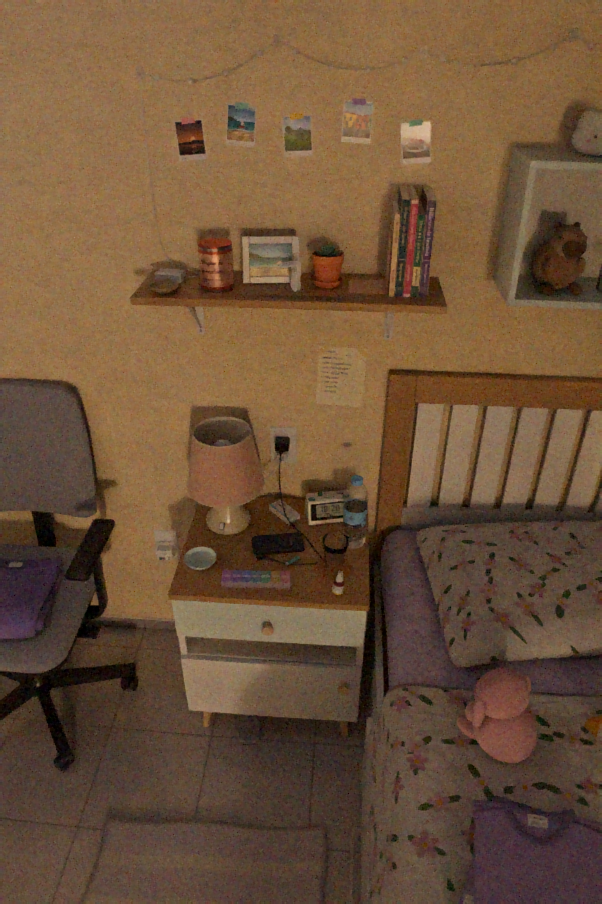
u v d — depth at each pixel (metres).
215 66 1.372
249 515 1.865
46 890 1.610
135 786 1.852
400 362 1.717
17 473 1.896
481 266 1.563
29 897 1.595
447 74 1.347
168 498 2.023
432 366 1.716
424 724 1.389
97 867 1.652
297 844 1.709
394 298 1.459
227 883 1.629
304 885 1.622
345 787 1.855
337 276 1.499
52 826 1.749
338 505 1.851
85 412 1.875
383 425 1.824
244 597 1.633
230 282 1.491
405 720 1.400
